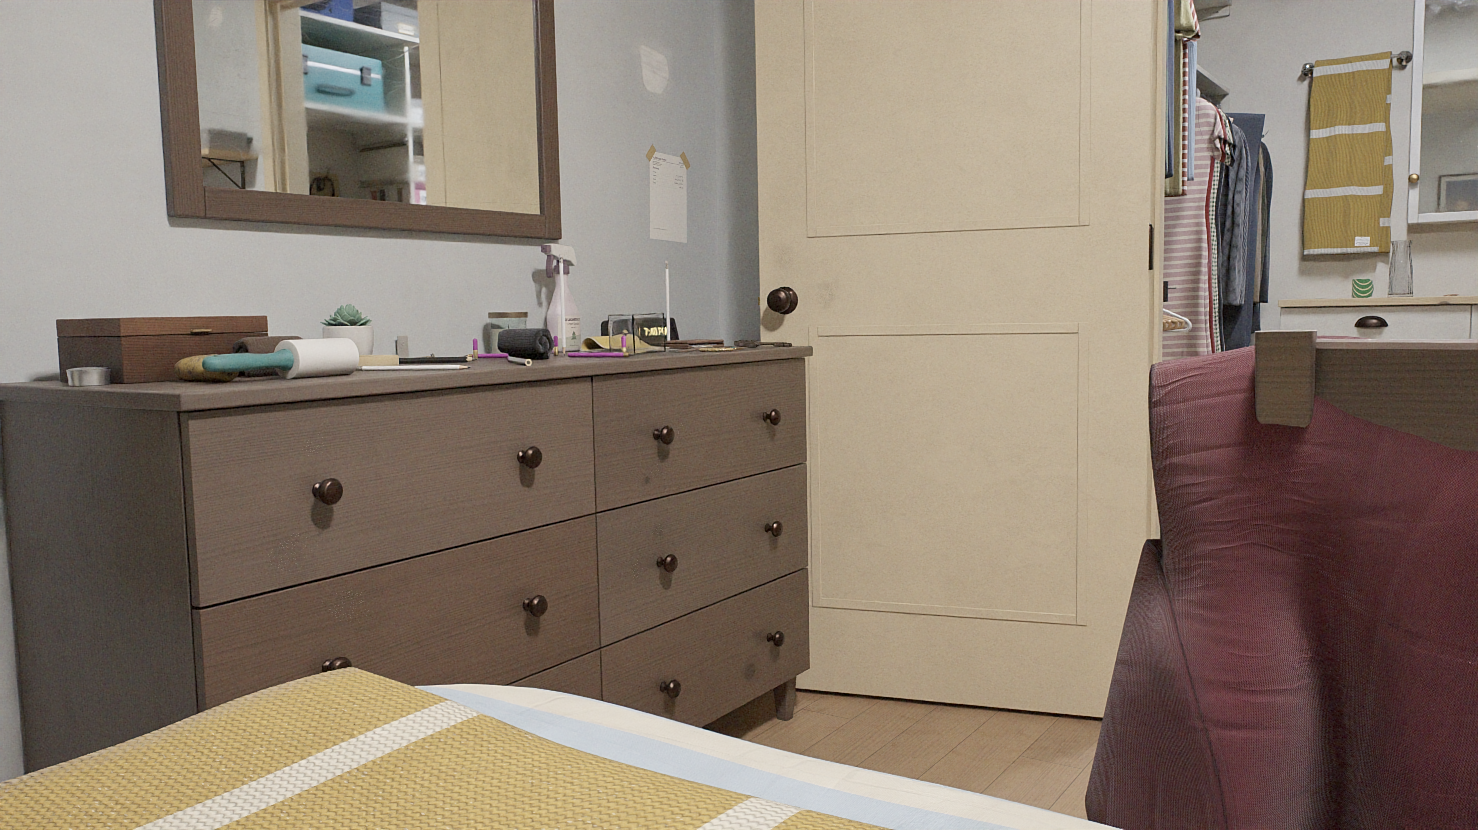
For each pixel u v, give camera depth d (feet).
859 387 8.223
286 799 1.848
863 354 8.191
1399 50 13.696
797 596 7.864
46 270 5.182
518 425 5.555
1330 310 13.194
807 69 8.126
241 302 5.993
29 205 5.113
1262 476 2.079
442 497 5.166
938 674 8.221
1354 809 2.058
